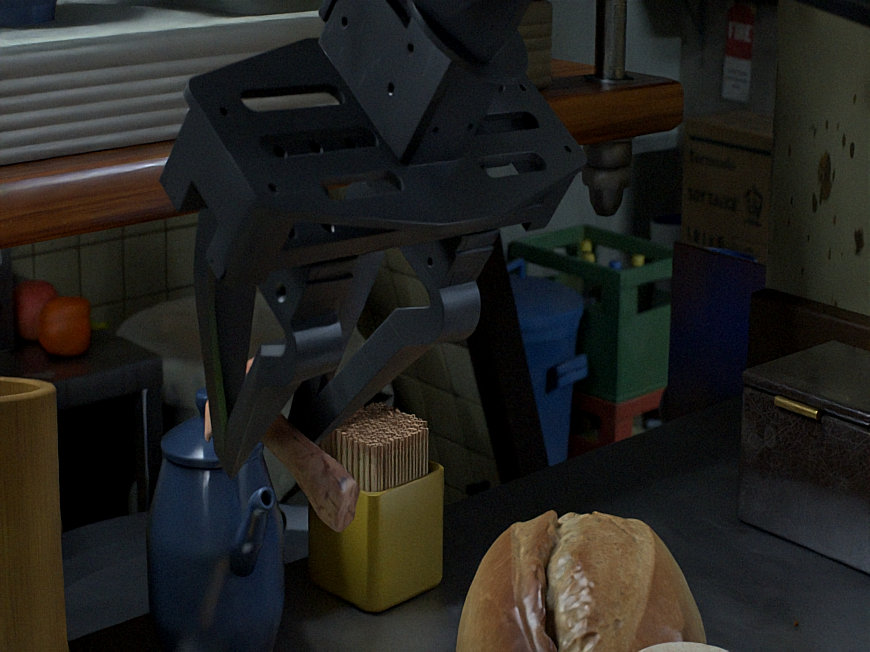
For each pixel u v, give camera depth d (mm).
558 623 569
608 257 4003
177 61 711
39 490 561
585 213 3915
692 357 1249
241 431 482
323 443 752
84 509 3027
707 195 3760
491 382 2777
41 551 565
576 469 918
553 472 913
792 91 999
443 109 441
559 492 885
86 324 2326
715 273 1221
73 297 2330
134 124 699
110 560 1340
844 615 744
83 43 676
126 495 3092
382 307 2954
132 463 2747
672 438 968
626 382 3540
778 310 1007
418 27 437
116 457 3062
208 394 496
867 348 958
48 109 668
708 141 3737
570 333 3403
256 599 673
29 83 659
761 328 1020
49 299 2391
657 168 4086
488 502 870
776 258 1026
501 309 2721
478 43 429
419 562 755
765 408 824
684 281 1246
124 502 3091
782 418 816
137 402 2366
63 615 590
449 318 494
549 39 878
